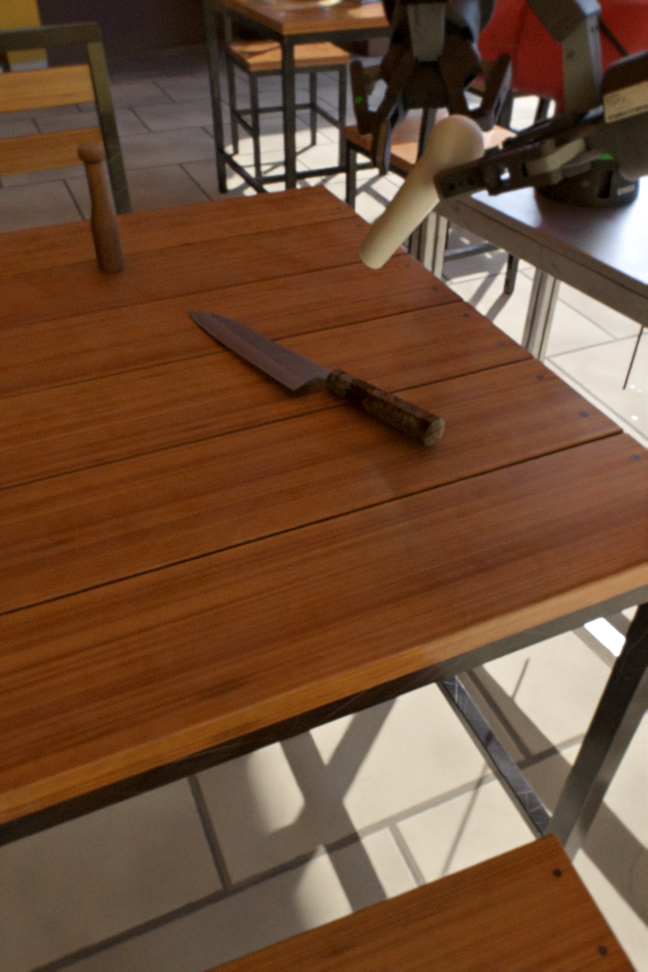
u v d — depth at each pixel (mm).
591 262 983
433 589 529
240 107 4080
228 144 3595
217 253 947
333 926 614
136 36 5041
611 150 487
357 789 1176
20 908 1044
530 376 734
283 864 1090
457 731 1252
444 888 636
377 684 501
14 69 4466
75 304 846
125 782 461
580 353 2157
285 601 520
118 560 549
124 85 4444
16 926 1026
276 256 941
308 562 548
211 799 1164
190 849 1106
